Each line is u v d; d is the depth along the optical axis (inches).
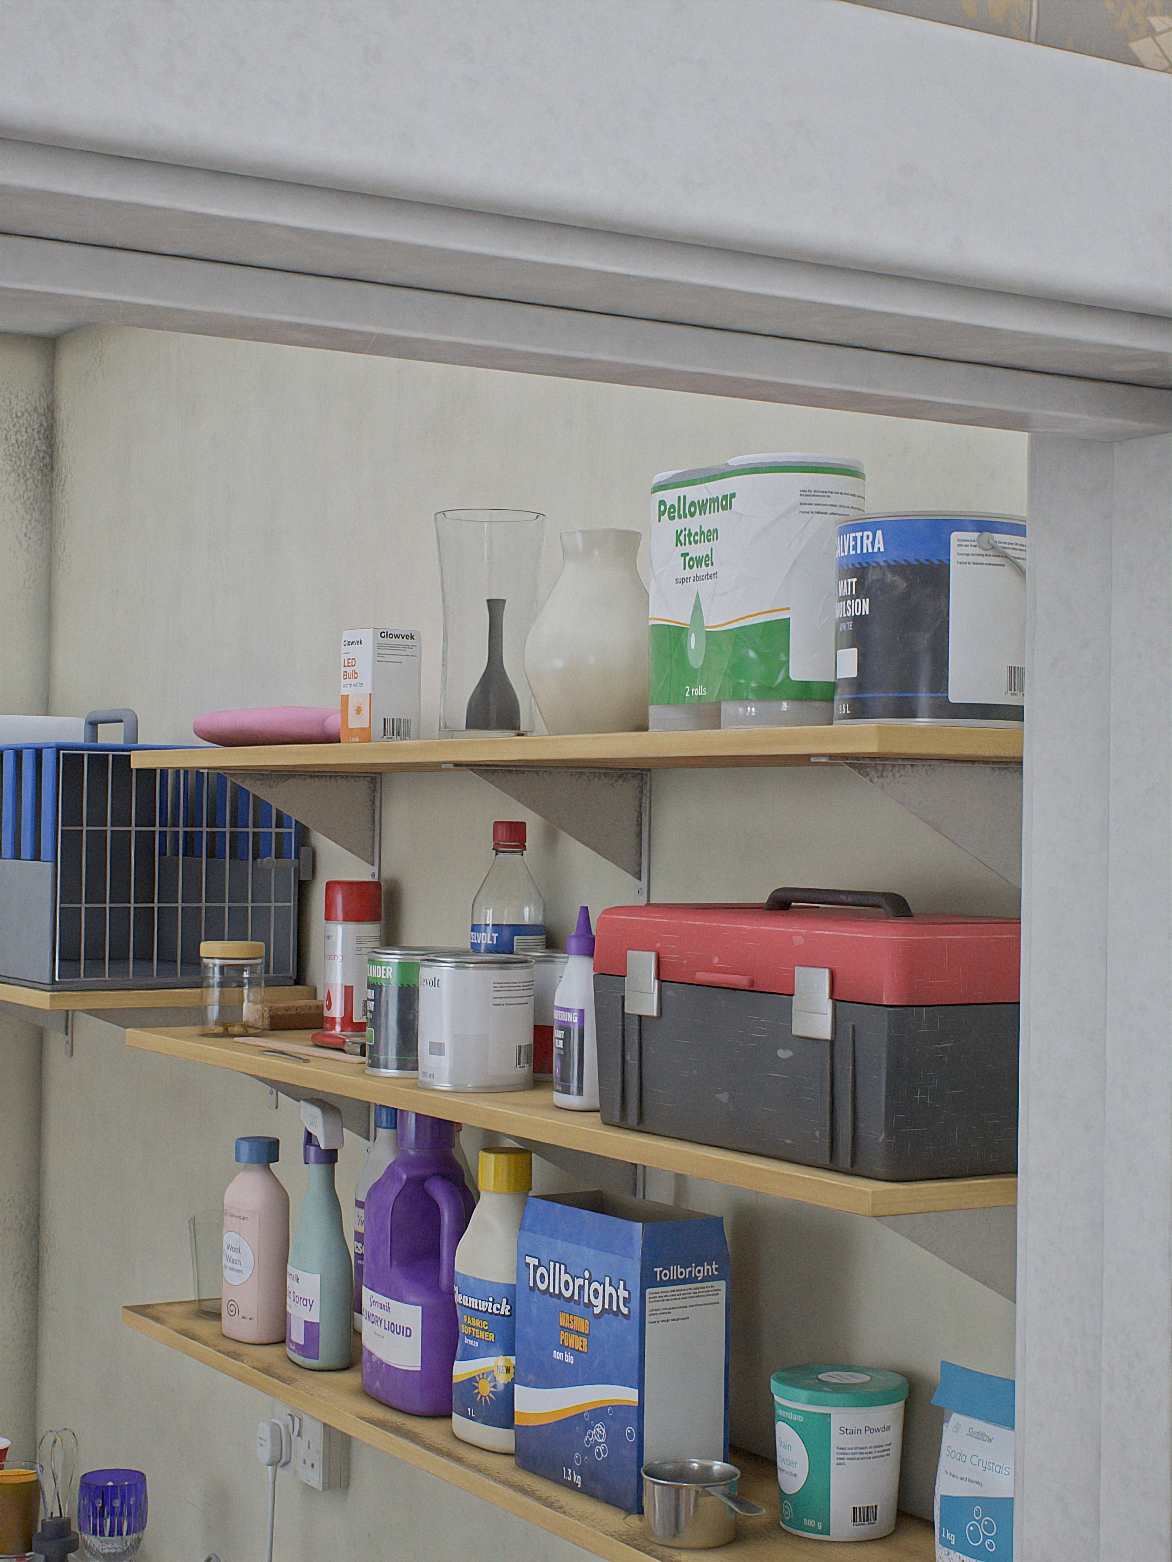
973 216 24.86
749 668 80.44
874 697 73.39
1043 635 32.06
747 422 92.93
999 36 25.14
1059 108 25.43
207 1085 134.18
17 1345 155.20
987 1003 78.95
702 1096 78.11
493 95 22.10
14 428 155.22
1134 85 25.95
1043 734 32.03
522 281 23.95
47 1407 154.08
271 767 108.56
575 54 22.53
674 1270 83.75
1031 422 28.90
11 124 20.00
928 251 24.58
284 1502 125.06
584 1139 82.10
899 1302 84.45
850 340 26.65
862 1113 71.49
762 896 91.56
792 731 72.83
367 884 114.46
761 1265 91.18
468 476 110.97
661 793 97.36
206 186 21.40
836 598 75.33
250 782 114.55
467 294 24.59
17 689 155.28
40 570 156.04
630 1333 83.31
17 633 155.29
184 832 135.39
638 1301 82.99
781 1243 90.17
